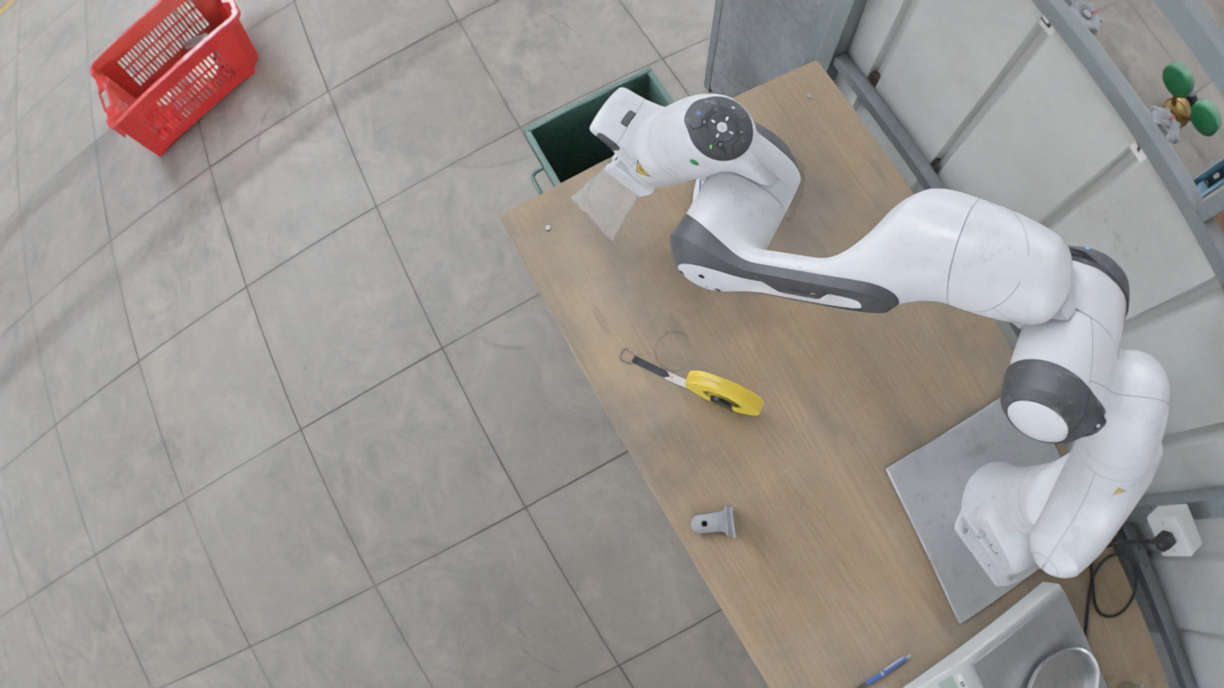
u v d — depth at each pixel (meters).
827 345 1.249
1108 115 0.880
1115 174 0.942
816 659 1.121
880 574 1.156
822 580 1.154
